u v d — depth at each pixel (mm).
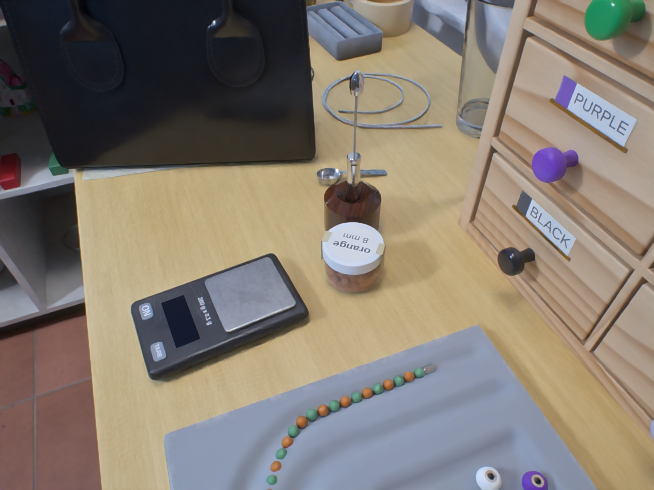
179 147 498
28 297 1250
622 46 254
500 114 361
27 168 1059
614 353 321
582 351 349
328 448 301
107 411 329
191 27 427
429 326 376
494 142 373
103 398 336
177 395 337
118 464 305
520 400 321
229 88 461
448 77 661
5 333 1276
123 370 351
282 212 470
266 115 481
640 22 242
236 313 366
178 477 288
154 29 426
